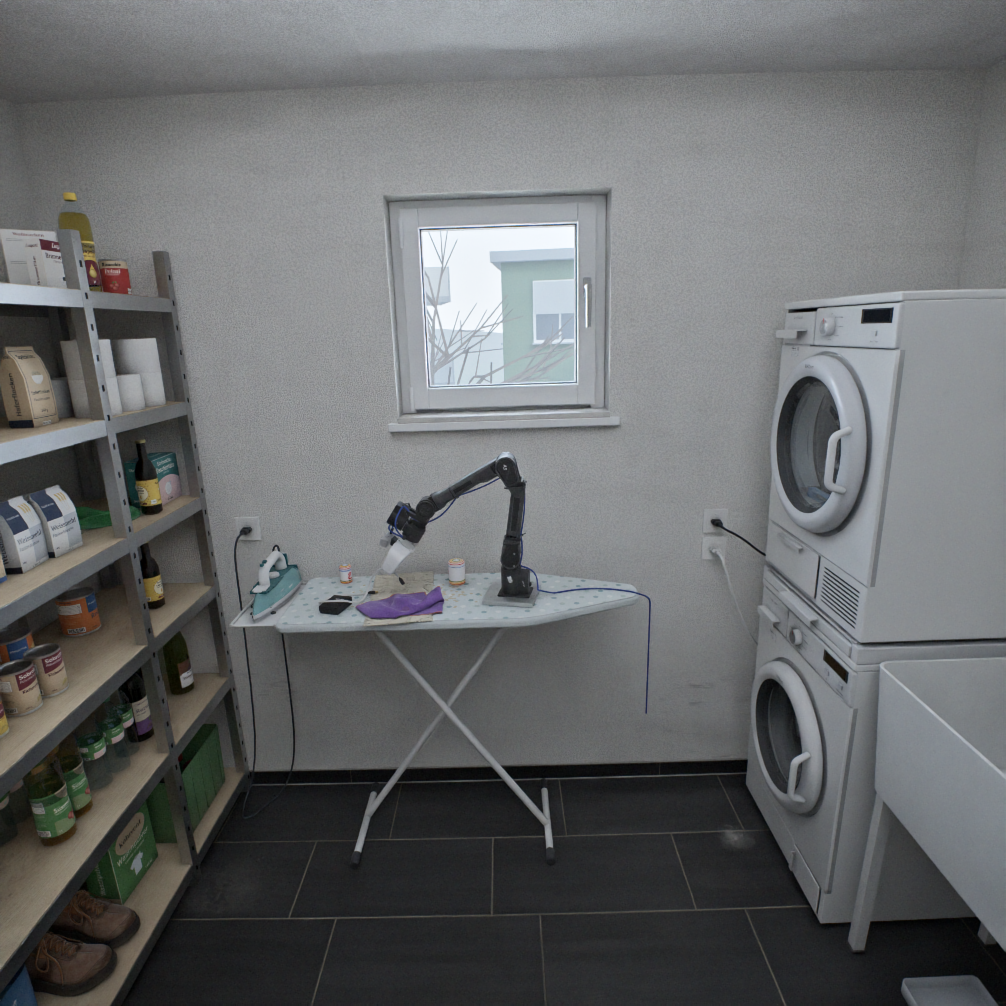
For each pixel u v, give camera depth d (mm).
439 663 2344
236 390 2086
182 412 2027
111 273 1844
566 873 2026
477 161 1905
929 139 1882
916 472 1453
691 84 1848
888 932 1780
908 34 1602
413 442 2130
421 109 1869
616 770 2451
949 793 1287
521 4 1415
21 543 1452
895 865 1746
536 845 2143
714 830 2179
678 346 2045
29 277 1680
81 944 1643
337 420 2111
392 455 2141
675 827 2199
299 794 2418
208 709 2140
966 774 1231
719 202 1932
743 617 2292
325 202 1936
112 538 1703
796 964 1702
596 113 1870
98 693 1566
